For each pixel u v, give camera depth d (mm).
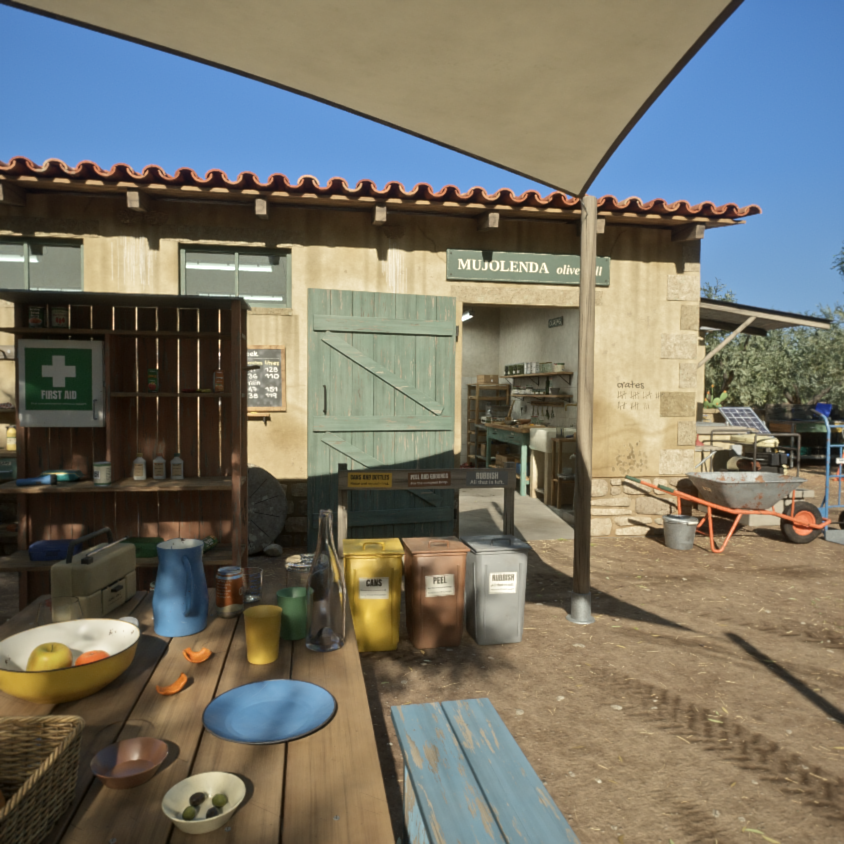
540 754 2345
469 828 1274
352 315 5190
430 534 5485
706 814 2018
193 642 1422
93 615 1510
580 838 1903
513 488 3667
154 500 3365
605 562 5041
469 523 6492
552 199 5356
